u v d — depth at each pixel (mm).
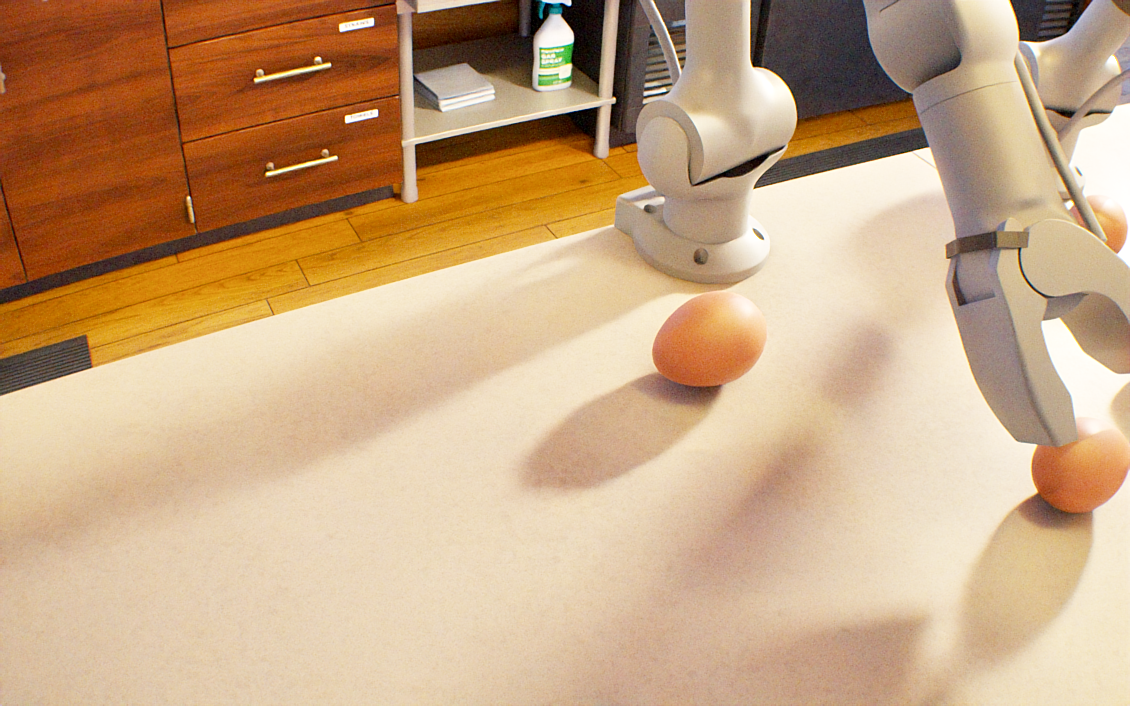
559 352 678
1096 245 498
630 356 678
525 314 708
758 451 614
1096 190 914
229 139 2052
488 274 743
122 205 2007
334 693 468
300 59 2027
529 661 491
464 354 672
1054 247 499
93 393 621
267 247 2267
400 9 2095
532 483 585
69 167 1892
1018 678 486
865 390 663
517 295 725
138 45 1823
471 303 715
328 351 667
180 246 2228
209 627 491
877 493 590
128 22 1784
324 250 2266
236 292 2130
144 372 640
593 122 2712
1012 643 504
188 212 2093
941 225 835
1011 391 523
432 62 2676
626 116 2555
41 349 1943
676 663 494
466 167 2582
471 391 644
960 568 545
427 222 2372
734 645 503
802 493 588
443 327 692
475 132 2734
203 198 2101
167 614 495
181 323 2039
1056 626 512
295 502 563
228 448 592
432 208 2421
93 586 503
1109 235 765
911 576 541
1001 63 515
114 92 1853
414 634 499
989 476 604
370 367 657
